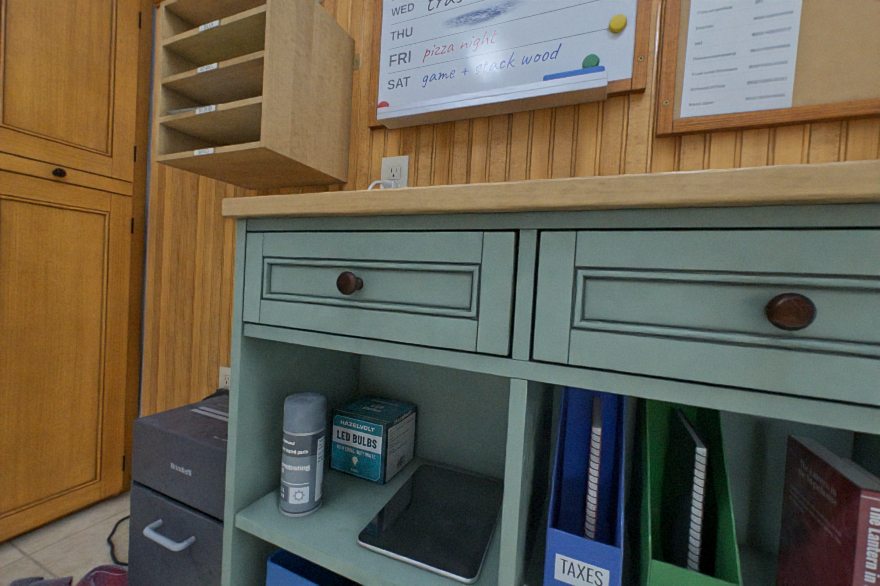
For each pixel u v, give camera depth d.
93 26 1.067
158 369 1.197
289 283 0.528
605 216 0.358
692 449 0.415
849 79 0.527
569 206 0.355
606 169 0.665
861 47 0.522
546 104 0.675
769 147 0.573
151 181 1.213
